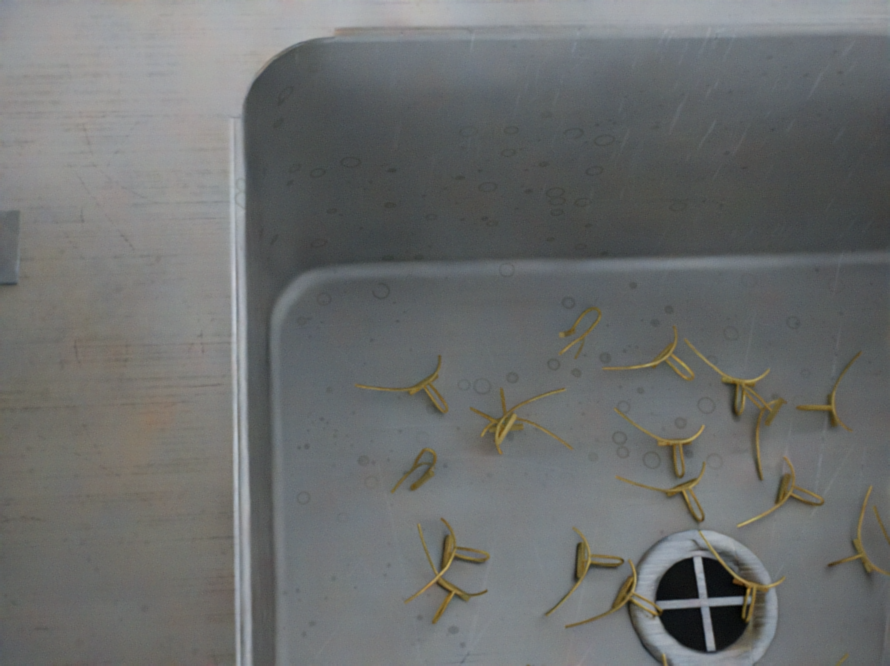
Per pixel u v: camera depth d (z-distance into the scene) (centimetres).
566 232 57.7
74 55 43.2
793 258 61.1
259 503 44.1
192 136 42.3
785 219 58.2
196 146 42.2
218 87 43.1
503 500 55.5
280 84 45.2
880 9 46.6
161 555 36.9
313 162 50.9
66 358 39.0
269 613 50.2
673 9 45.9
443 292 59.1
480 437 56.5
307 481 55.2
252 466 39.7
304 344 57.6
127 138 42.1
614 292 59.8
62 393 38.6
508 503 55.5
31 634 35.8
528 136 50.6
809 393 58.6
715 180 54.6
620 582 54.5
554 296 59.5
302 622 52.8
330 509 54.8
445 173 52.5
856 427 58.1
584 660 53.1
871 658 54.1
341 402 56.7
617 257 60.1
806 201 56.8
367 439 56.1
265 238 52.6
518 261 59.6
